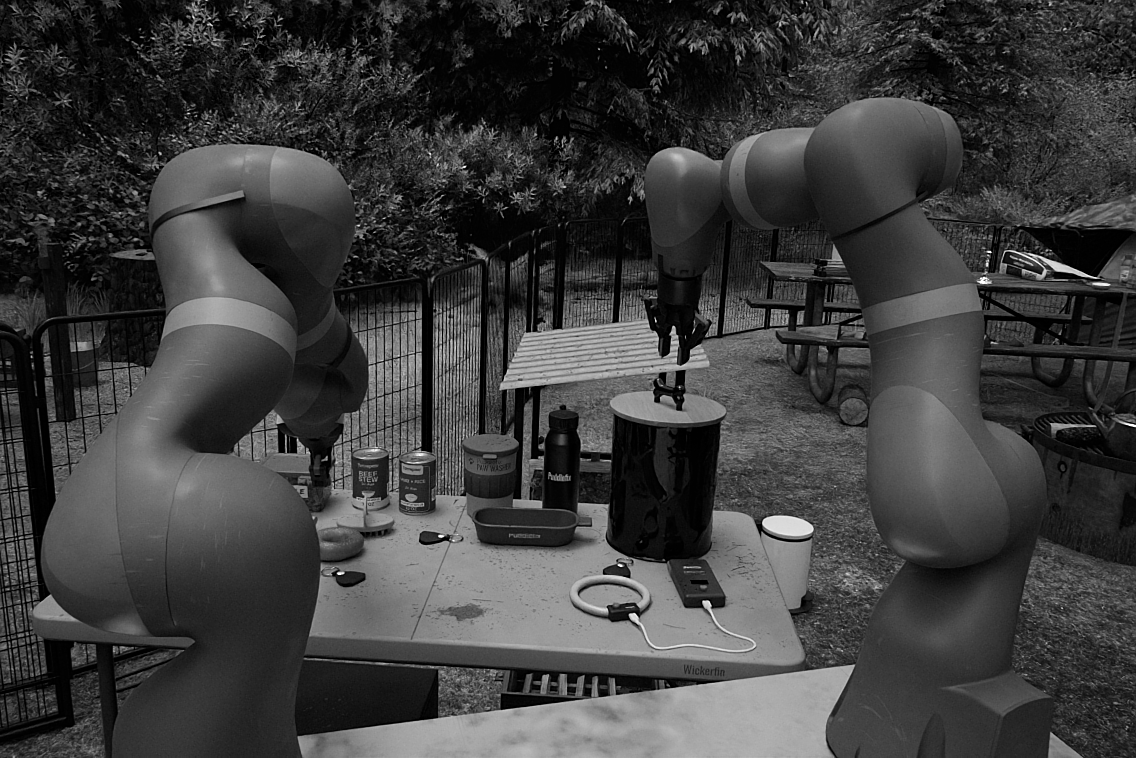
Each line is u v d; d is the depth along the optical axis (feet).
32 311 21.560
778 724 4.141
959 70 40.667
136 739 2.849
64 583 2.669
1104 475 11.904
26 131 23.012
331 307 4.157
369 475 6.210
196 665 2.849
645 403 5.829
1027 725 3.534
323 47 29.834
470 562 5.576
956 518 3.374
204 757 2.814
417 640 4.695
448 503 6.463
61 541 2.694
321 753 3.808
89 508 2.705
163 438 2.863
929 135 3.635
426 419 11.294
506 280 15.278
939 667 3.624
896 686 3.725
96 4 25.135
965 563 3.498
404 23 30.333
